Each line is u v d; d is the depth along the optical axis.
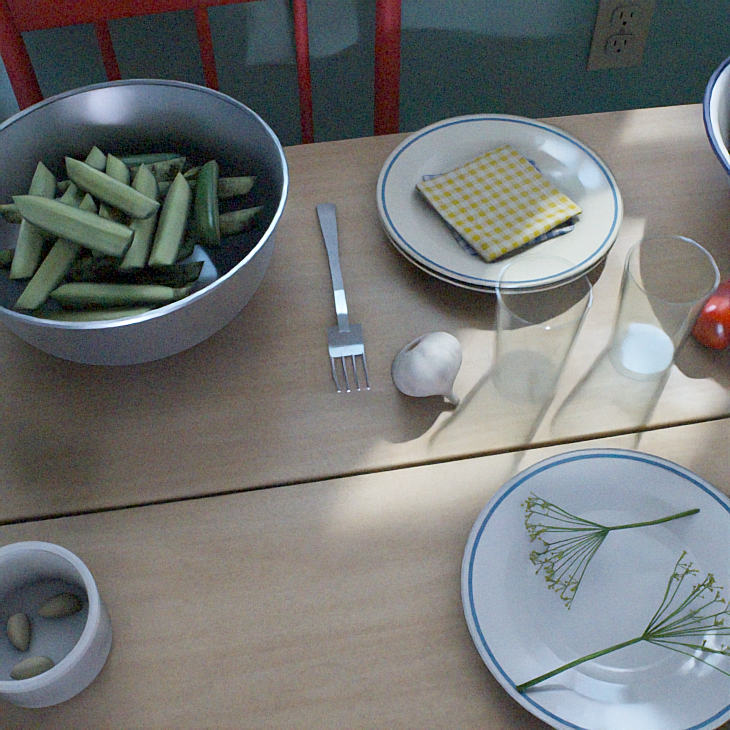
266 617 0.576
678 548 0.591
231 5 0.993
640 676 0.545
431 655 0.562
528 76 1.138
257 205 0.715
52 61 1.009
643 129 0.833
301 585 0.588
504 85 1.144
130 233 0.595
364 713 0.542
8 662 0.551
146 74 1.046
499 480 0.630
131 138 0.735
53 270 0.616
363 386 0.674
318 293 0.723
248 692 0.549
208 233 0.625
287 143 1.165
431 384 0.634
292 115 1.130
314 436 0.650
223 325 0.647
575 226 0.737
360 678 0.554
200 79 1.064
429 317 0.709
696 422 0.660
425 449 0.644
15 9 0.820
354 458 0.640
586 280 0.730
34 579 0.578
